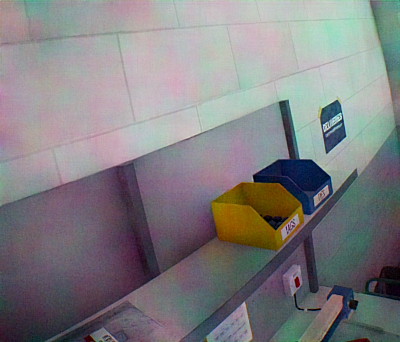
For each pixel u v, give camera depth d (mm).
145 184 796
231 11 1157
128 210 747
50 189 644
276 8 1374
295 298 1116
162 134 873
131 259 734
